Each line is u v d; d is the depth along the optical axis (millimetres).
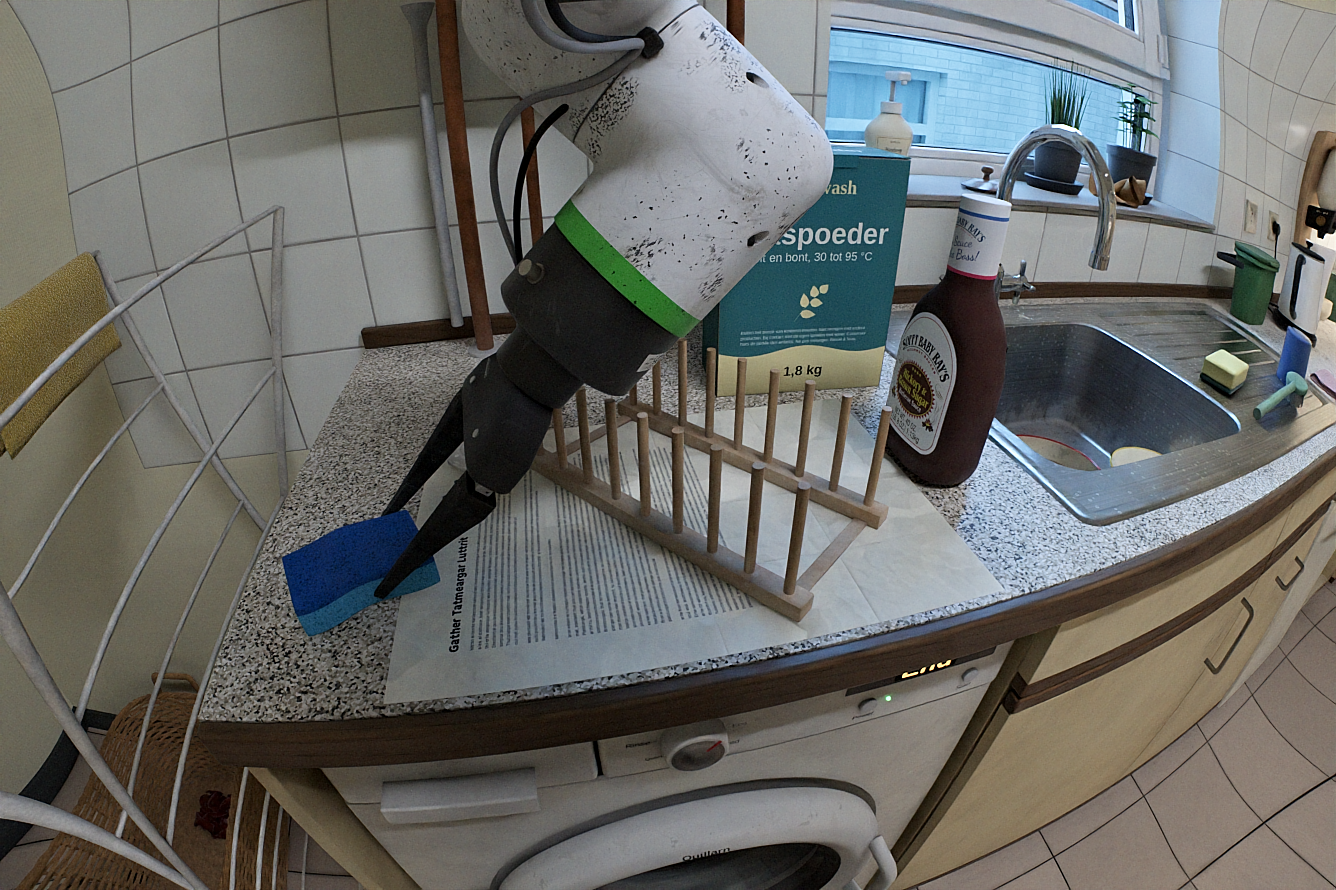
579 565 436
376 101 645
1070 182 984
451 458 544
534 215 691
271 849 860
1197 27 817
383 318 778
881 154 564
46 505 759
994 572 422
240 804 574
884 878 560
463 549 449
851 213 575
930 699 511
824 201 565
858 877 785
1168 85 1006
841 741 518
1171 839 824
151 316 689
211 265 684
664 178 294
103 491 785
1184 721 885
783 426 604
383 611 393
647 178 297
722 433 593
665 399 654
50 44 457
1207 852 756
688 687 348
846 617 391
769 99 290
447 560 438
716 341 631
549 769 437
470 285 713
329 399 815
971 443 478
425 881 524
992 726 554
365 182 689
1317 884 696
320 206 689
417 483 439
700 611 399
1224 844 759
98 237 610
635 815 499
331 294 746
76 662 936
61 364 262
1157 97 1039
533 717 330
